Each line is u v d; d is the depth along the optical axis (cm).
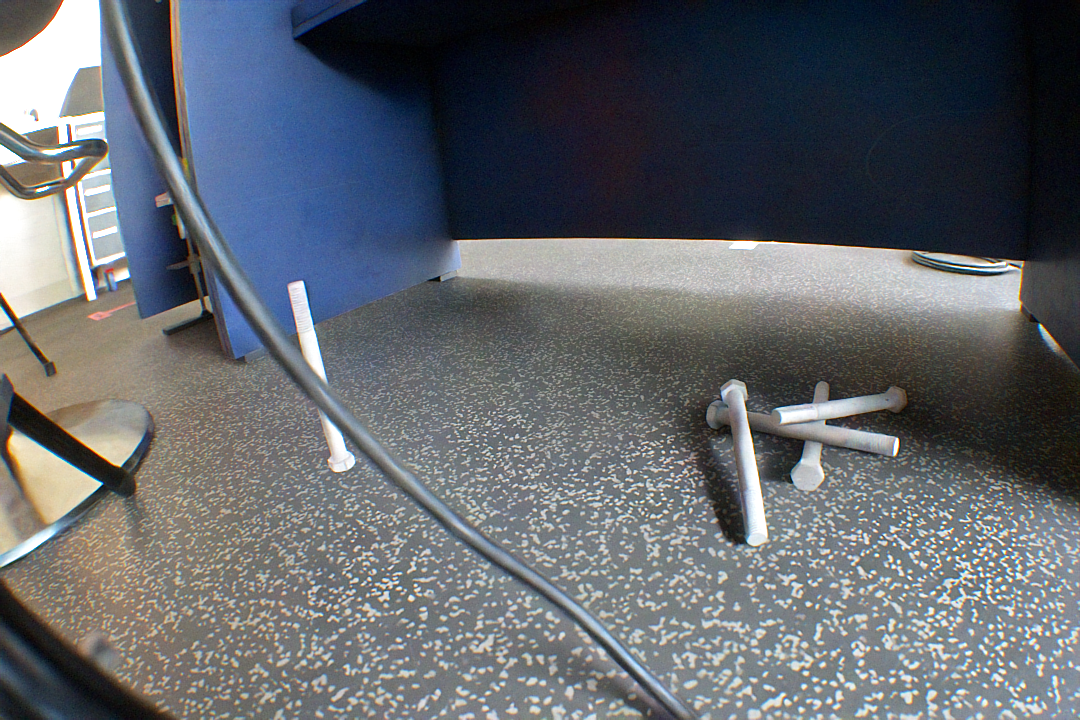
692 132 72.4
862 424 37.9
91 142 34.2
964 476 29.4
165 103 82.8
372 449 15.5
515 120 85.7
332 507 34.6
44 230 172.1
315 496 36.0
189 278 94.3
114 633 21.5
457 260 103.2
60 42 156.8
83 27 165.2
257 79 61.3
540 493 34.9
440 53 88.2
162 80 80.9
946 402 38.7
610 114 77.4
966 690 15.7
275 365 64.3
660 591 25.6
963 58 49.9
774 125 66.3
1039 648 16.0
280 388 56.6
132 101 10.0
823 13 57.2
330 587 27.1
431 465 39.3
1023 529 23.3
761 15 61.4
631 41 71.6
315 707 19.3
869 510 28.6
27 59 143.8
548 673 21.4
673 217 78.4
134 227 81.9
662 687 18.2
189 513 33.7
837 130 62.2
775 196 69.7
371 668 21.7
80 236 155.5
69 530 30.3
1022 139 49.3
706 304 70.7
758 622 22.6
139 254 83.7
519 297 83.1
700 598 24.7
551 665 21.8
